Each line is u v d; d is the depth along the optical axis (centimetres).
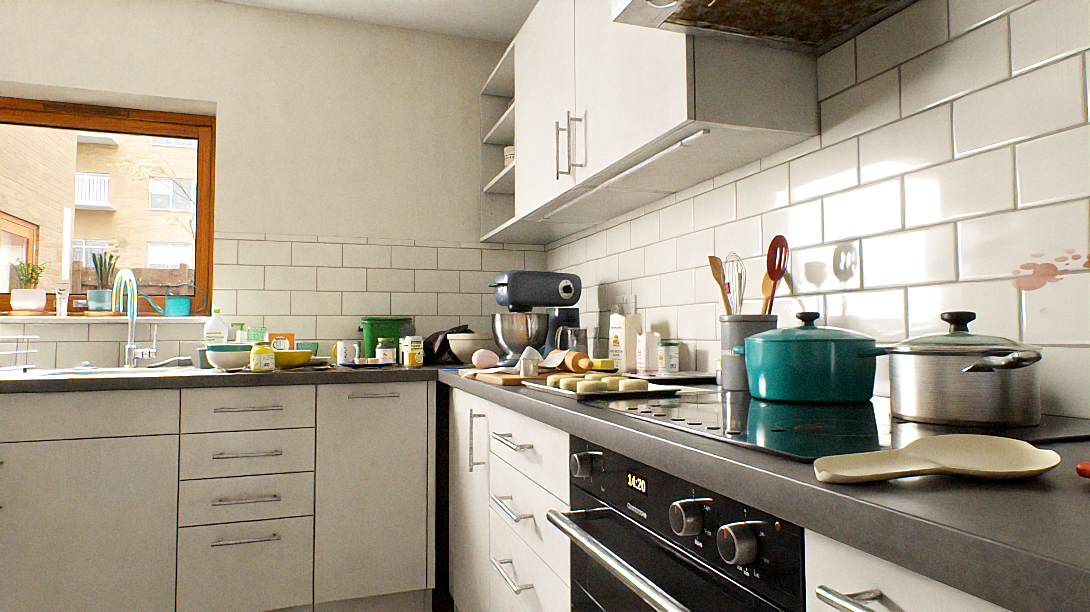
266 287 266.4
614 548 97.9
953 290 108.4
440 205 292.4
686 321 188.1
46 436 192.1
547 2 209.7
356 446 220.4
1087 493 49.6
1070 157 91.6
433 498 228.1
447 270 291.4
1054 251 93.5
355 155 281.4
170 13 260.6
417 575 224.9
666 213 199.9
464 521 200.9
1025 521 42.4
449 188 294.2
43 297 245.8
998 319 101.1
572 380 133.1
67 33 248.7
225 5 267.4
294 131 273.7
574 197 200.2
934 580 46.8
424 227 289.6
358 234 280.2
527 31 230.3
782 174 149.3
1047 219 94.4
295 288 270.1
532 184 222.7
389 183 285.5
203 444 205.4
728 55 131.6
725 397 118.1
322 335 272.6
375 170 283.9
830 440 70.7
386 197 284.8
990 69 102.8
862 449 65.2
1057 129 93.4
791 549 61.0
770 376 110.8
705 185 179.6
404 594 229.4
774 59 135.3
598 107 169.4
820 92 138.2
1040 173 95.4
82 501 194.2
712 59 130.3
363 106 283.5
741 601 68.2
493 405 168.4
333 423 218.4
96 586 194.3
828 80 136.1
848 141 130.7
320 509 215.7
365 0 266.8
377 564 220.7
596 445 104.8
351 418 220.3
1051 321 93.7
